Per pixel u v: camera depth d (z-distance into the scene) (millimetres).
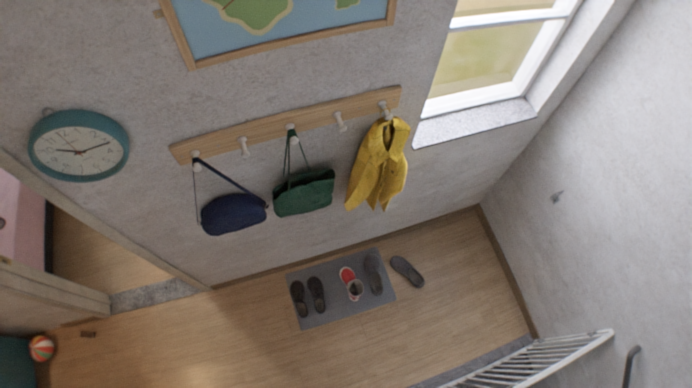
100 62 603
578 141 1401
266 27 679
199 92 779
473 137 1468
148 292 2189
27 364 1809
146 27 583
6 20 441
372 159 1159
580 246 1543
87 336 2011
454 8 789
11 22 449
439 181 1800
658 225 1081
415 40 855
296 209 1339
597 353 1528
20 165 719
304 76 852
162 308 2152
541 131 1625
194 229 1387
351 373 2024
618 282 1333
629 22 975
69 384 1876
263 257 1971
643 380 1229
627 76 1060
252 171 1156
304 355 2066
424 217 2298
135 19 559
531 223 1903
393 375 2022
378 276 2271
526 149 1781
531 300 2066
